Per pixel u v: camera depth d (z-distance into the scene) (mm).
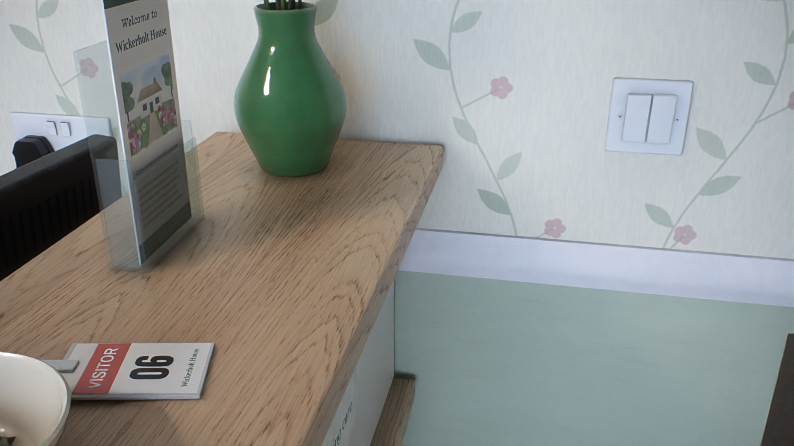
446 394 1065
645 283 923
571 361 1003
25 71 996
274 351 495
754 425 986
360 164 834
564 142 889
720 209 883
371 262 614
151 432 420
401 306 1022
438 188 944
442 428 1089
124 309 544
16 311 542
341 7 879
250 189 764
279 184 777
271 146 767
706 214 889
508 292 982
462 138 912
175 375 463
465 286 991
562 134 886
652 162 878
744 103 832
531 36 849
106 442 413
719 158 861
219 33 921
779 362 944
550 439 1059
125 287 574
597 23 830
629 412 1016
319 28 894
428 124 914
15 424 404
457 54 874
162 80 615
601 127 874
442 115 906
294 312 541
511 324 999
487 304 995
